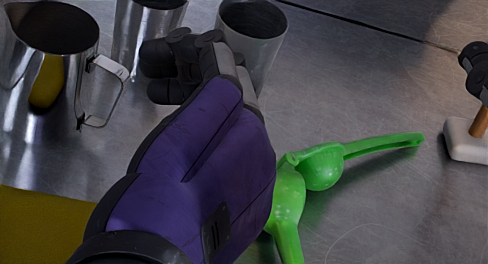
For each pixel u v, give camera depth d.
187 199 0.669
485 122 1.089
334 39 1.215
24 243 0.872
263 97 1.106
